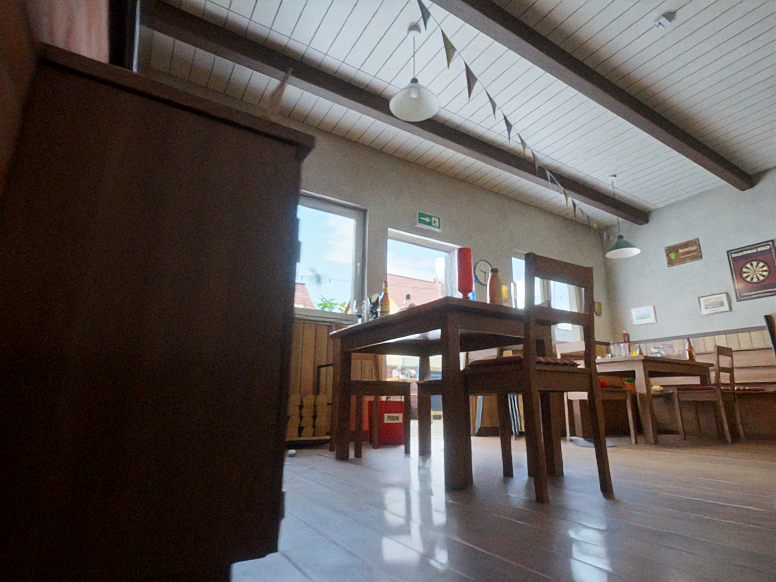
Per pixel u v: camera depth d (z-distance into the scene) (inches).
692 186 203.11
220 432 26.47
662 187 204.20
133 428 24.14
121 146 27.02
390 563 34.19
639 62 129.99
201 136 29.92
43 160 24.64
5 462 21.07
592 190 205.30
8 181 23.57
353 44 124.33
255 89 142.54
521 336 79.59
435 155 179.52
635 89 141.11
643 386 147.78
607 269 245.52
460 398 68.65
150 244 26.68
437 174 191.05
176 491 24.58
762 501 57.73
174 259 27.23
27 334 22.57
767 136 165.02
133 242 26.20
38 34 24.98
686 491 64.01
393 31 119.90
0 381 21.61
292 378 135.95
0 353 21.84
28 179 24.07
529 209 221.56
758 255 186.12
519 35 113.72
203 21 116.03
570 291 238.54
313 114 154.61
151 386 25.05
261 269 30.13
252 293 29.42
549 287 220.30
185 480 24.93
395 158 179.76
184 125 29.45
